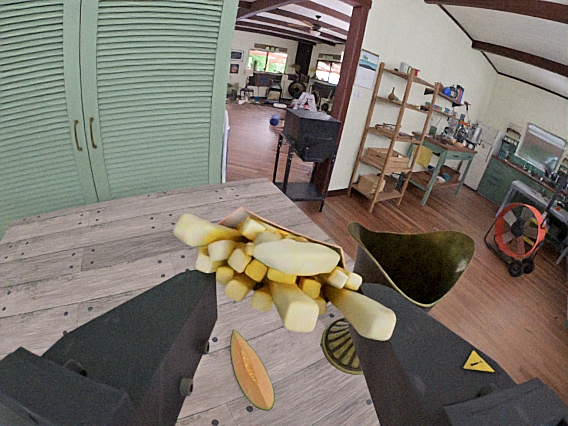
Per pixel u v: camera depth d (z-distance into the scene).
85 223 0.622
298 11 4.199
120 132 0.904
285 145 4.309
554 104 2.877
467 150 3.127
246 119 5.695
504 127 3.975
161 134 1.020
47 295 0.387
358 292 0.103
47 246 0.501
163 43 0.795
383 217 2.712
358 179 3.020
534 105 3.253
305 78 9.254
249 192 0.953
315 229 0.819
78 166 0.850
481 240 2.685
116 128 0.881
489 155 3.973
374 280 0.298
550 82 2.521
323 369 0.422
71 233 0.571
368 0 1.665
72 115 0.728
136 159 1.021
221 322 0.476
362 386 0.395
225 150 1.353
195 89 0.990
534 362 1.172
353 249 2.136
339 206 2.746
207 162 1.239
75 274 0.464
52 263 0.463
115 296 0.456
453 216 3.122
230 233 0.118
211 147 1.197
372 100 2.378
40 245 0.494
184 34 0.815
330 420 0.334
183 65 0.901
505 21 1.656
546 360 1.169
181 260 0.599
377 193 2.615
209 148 1.194
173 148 1.091
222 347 0.428
